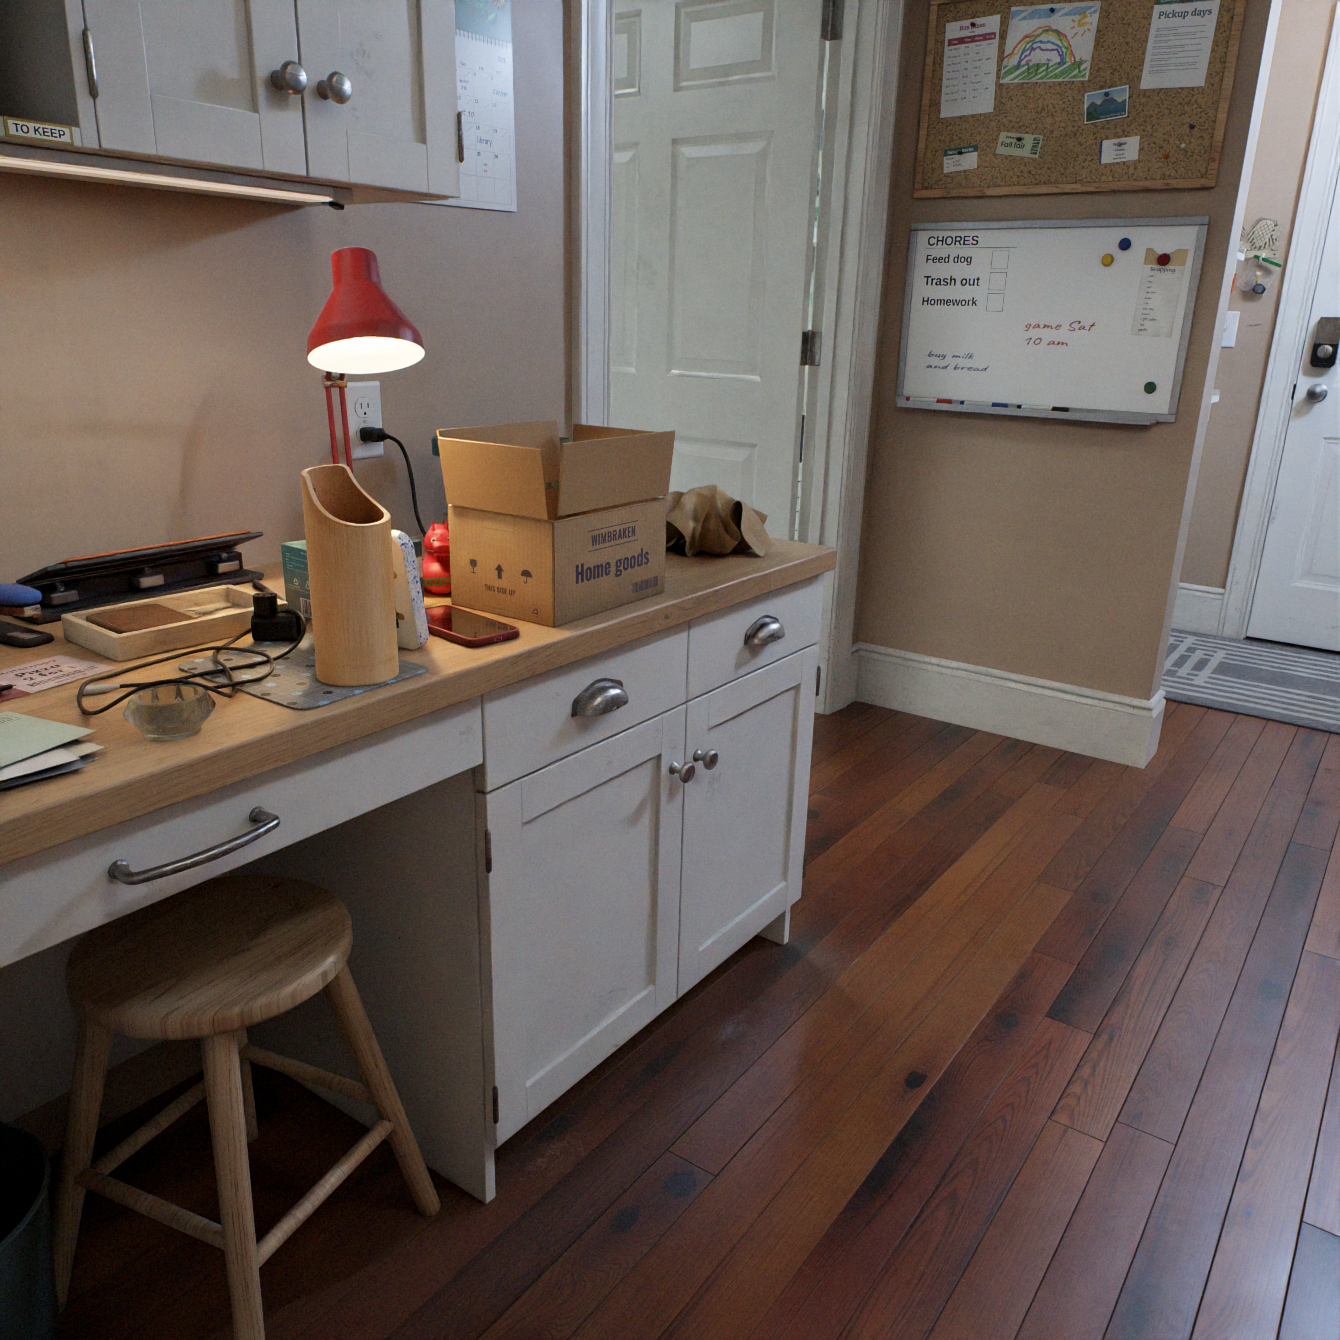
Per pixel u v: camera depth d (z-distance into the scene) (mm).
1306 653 3969
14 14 995
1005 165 2746
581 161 1903
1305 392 3840
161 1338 1230
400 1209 1416
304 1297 1286
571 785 1358
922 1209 1440
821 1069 1704
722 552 1686
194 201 1380
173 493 1436
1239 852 2454
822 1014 1839
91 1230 1371
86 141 985
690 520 1689
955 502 3045
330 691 1047
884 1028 1807
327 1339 1235
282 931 1219
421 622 1177
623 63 3076
